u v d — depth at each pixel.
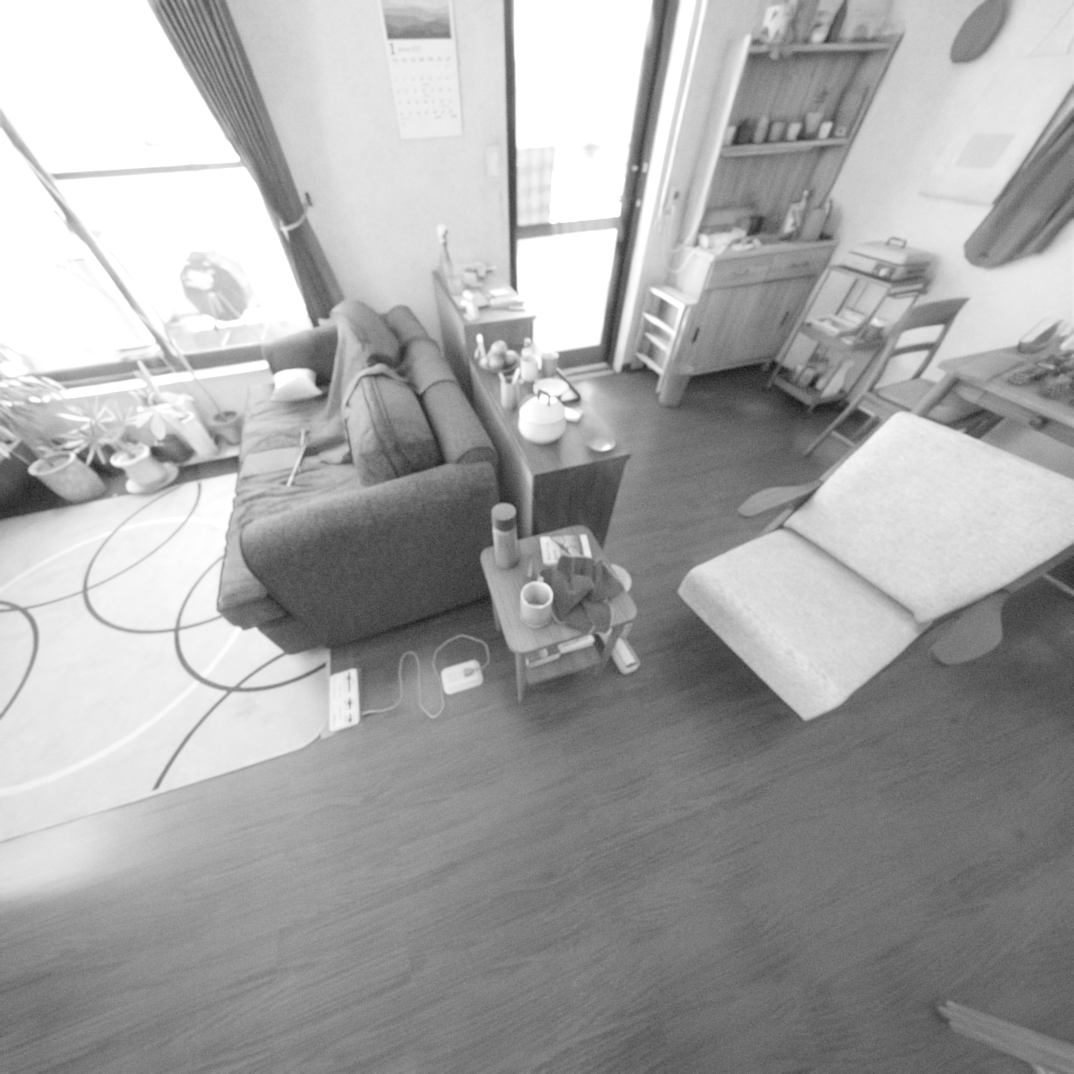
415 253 2.050
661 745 1.261
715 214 2.320
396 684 1.419
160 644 1.543
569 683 1.403
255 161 1.552
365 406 1.224
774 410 2.554
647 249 2.375
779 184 2.301
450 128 1.742
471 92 1.684
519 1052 0.863
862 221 2.185
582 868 1.065
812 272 2.395
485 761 1.245
